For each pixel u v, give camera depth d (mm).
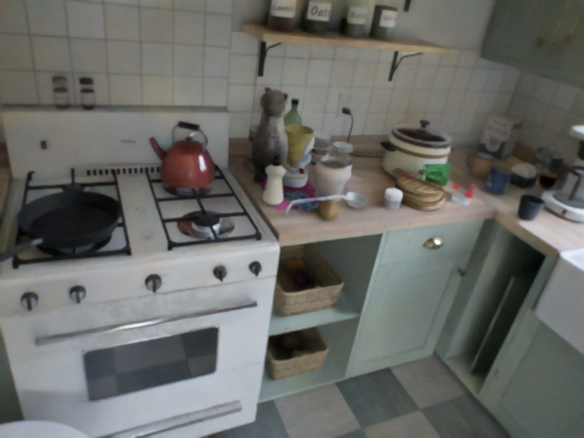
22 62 1429
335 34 1692
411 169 1790
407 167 1793
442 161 1797
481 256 1851
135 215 1422
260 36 1481
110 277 1187
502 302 1834
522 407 1741
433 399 2035
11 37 1386
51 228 1229
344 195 1678
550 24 1793
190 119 1664
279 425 1821
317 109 1933
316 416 1880
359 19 1625
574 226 1696
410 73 2029
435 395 2057
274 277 1415
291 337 2017
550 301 1556
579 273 1451
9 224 1273
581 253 1536
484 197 1830
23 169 1514
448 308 1984
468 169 2097
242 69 1718
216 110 1717
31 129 1470
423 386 2094
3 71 1421
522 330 1700
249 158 1751
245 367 1575
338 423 1864
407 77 2033
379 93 2016
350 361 1891
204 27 1592
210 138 1728
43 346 1207
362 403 1966
